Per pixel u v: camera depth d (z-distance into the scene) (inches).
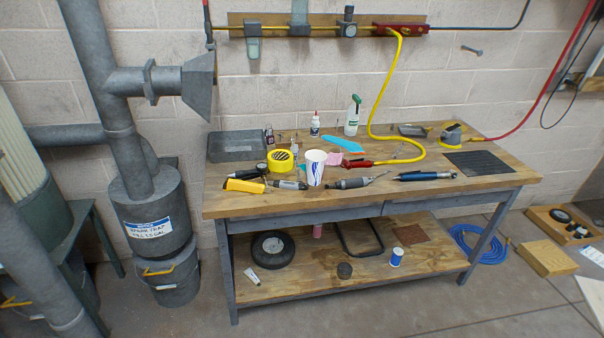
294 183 48.39
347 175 52.17
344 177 51.66
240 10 50.93
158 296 64.93
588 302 72.38
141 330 63.25
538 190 96.45
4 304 49.69
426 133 64.19
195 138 62.61
